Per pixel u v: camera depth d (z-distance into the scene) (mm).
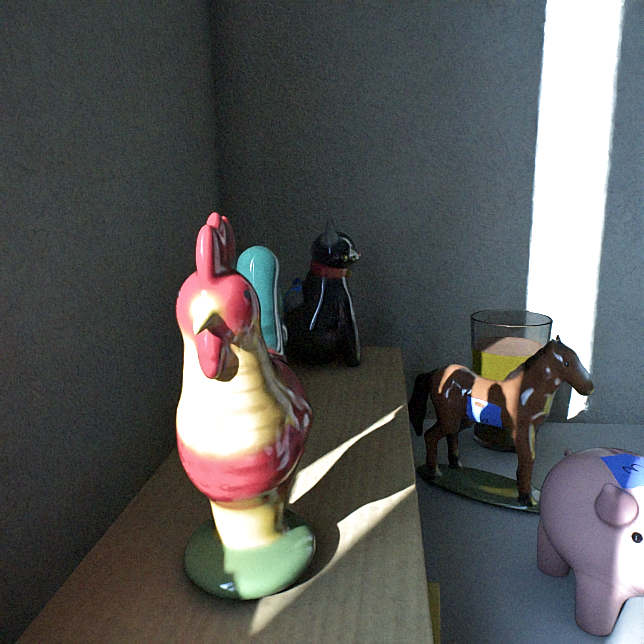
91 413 442
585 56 695
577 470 405
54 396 392
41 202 375
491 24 698
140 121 525
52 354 389
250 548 267
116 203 479
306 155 754
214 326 211
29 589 367
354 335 596
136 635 241
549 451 655
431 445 577
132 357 513
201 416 230
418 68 717
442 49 710
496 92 714
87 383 435
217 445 230
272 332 289
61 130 397
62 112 398
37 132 370
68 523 411
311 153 753
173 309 611
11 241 345
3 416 339
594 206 730
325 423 458
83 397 429
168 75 591
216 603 259
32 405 367
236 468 234
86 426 434
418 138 735
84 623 248
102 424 459
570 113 710
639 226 729
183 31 634
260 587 253
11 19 344
